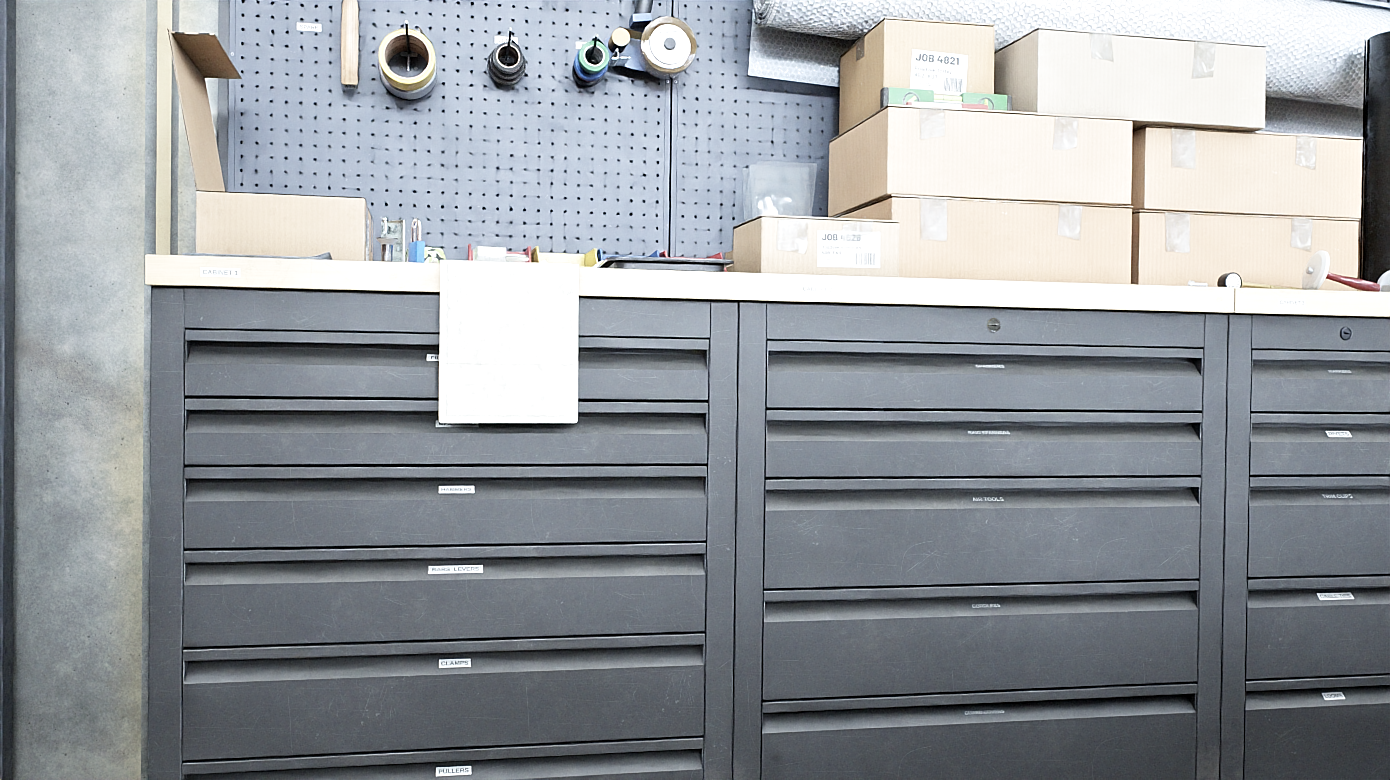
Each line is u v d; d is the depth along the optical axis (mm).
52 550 2147
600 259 2166
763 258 1804
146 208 2172
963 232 1976
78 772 2162
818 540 1806
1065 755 1893
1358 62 2349
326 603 1665
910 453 1833
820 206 2391
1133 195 2113
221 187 2037
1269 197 2130
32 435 2138
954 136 1971
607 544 1748
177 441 1623
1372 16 2362
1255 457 1952
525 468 1717
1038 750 1884
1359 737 2000
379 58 2106
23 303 2131
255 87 2175
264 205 1804
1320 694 2001
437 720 1698
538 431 1723
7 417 2061
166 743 1626
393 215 2227
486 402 1680
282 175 2187
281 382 1649
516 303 1687
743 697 1786
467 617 1704
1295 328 1963
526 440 1717
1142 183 2087
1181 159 2093
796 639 1802
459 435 1698
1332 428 2004
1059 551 1886
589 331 1732
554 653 1749
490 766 1729
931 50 2074
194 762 1637
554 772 1737
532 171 2277
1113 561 1905
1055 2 2209
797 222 1816
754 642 1788
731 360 1775
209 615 1635
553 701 1730
